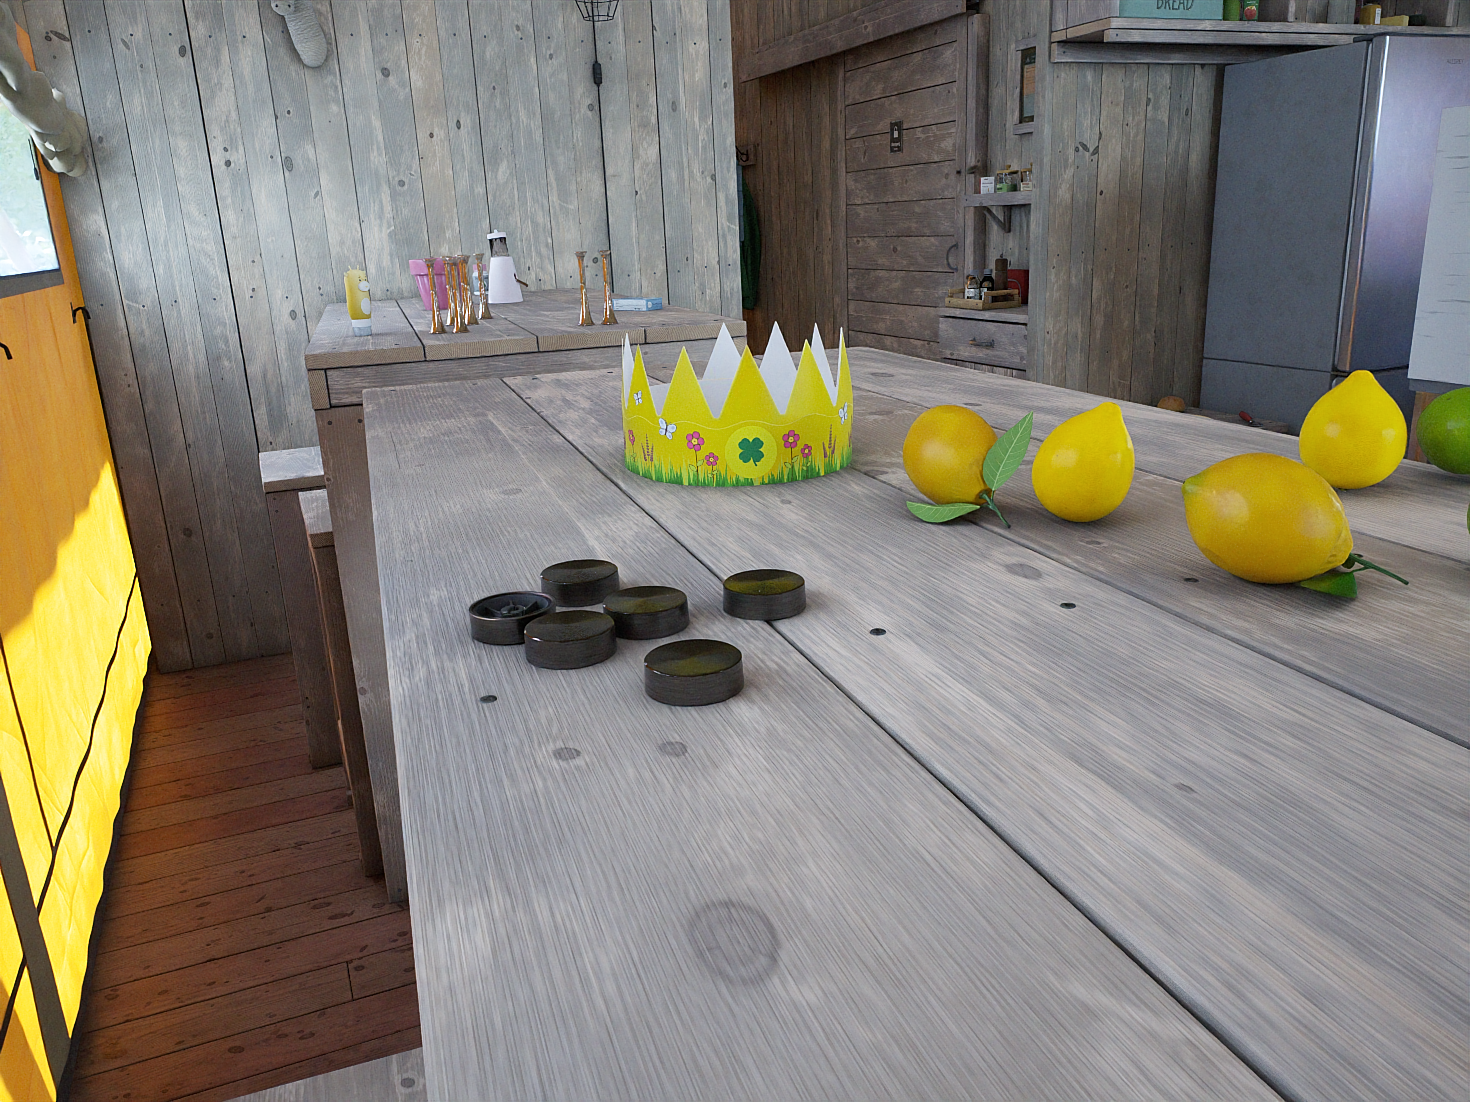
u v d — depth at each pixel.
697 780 0.380
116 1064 1.816
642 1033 0.263
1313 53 3.374
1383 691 0.423
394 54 3.297
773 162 5.983
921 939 0.292
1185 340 3.956
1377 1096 0.234
